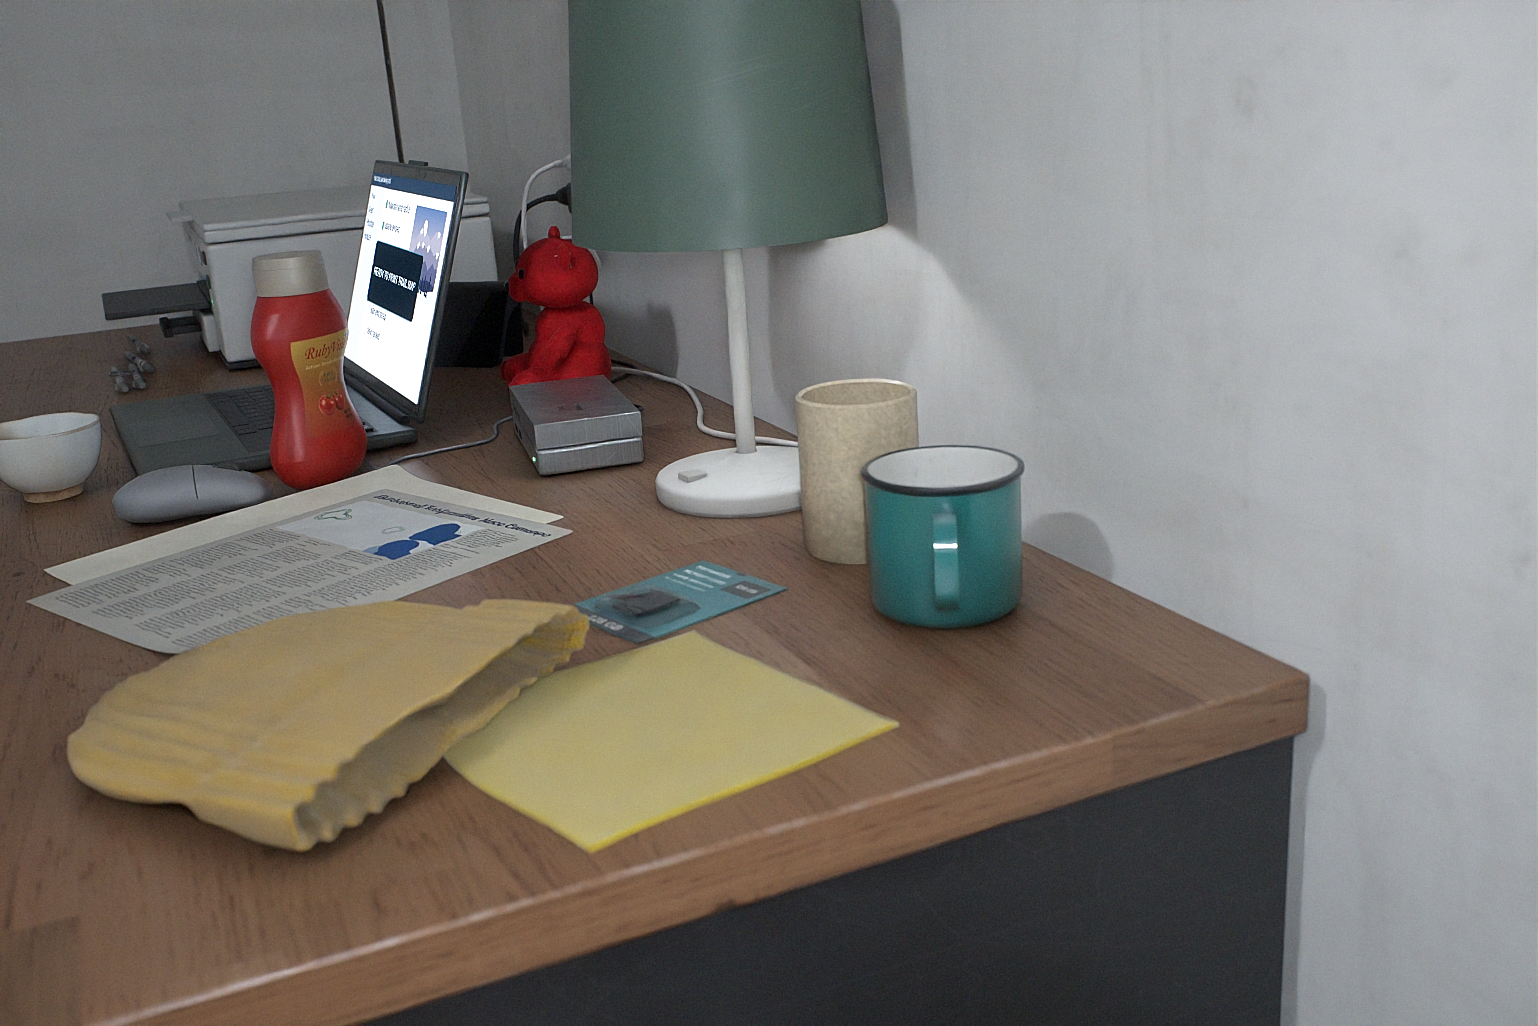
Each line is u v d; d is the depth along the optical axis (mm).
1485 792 657
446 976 562
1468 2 592
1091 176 834
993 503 783
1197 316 774
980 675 743
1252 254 729
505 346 1641
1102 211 831
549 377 1355
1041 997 712
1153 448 828
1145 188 794
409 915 564
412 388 1299
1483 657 645
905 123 1011
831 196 939
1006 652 769
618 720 716
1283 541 746
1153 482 834
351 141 2112
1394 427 667
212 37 2004
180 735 677
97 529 1093
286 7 2033
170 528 1084
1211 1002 765
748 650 793
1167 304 795
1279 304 718
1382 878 726
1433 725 678
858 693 732
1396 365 659
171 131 2012
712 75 899
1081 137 836
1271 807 747
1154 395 819
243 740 665
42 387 1647
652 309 1556
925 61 973
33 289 1989
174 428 1337
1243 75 712
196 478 1088
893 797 632
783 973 643
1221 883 746
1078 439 893
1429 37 612
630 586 898
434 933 556
